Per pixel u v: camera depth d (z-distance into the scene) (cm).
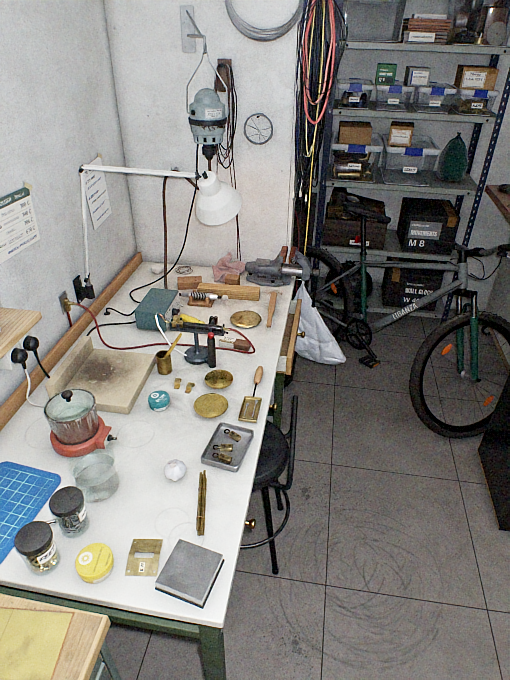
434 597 173.6
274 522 199.5
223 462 111.4
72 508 90.5
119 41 156.0
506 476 195.2
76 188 147.3
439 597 173.6
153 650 157.7
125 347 148.8
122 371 135.1
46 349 140.3
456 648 159.0
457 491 213.5
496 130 241.3
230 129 163.1
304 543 191.6
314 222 327.0
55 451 112.5
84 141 148.8
